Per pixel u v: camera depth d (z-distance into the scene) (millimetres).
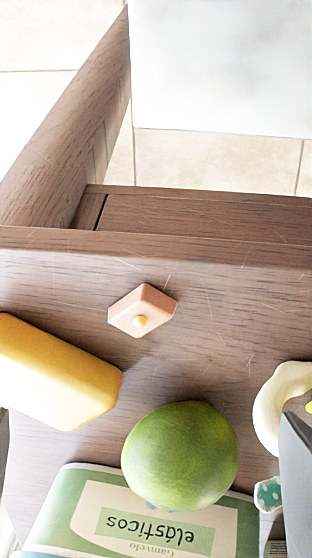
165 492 328
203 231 360
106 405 347
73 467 470
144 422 353
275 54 171
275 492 259
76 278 318
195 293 301
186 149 1064
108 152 500
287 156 1008
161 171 1117
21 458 497
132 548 407
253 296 291
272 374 331
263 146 1009
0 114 1121
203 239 296
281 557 481
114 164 1136
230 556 399
